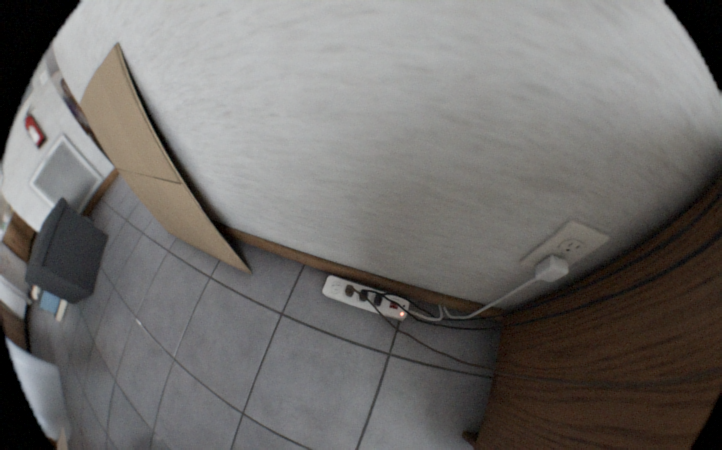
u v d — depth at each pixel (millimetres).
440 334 501
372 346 493
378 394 435
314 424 396
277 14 94
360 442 377
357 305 517
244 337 498
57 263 316
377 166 212
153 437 298
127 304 517
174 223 517
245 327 512
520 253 252
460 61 102
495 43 83
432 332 505
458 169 181
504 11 64
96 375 340
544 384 221
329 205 306
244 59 131
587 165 118
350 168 226
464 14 75
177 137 254
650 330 91
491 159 158
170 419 348
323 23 100
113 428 252
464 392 425
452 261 333
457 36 89
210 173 331
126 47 93
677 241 77
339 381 451
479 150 156
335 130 186
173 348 462
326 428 392
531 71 88
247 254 623
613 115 77
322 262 526
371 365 470
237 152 255
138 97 177
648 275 111
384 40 104
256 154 249
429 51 103
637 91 52
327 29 103
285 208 359
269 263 607
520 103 109
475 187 191
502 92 109
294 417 403
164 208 448
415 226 284
